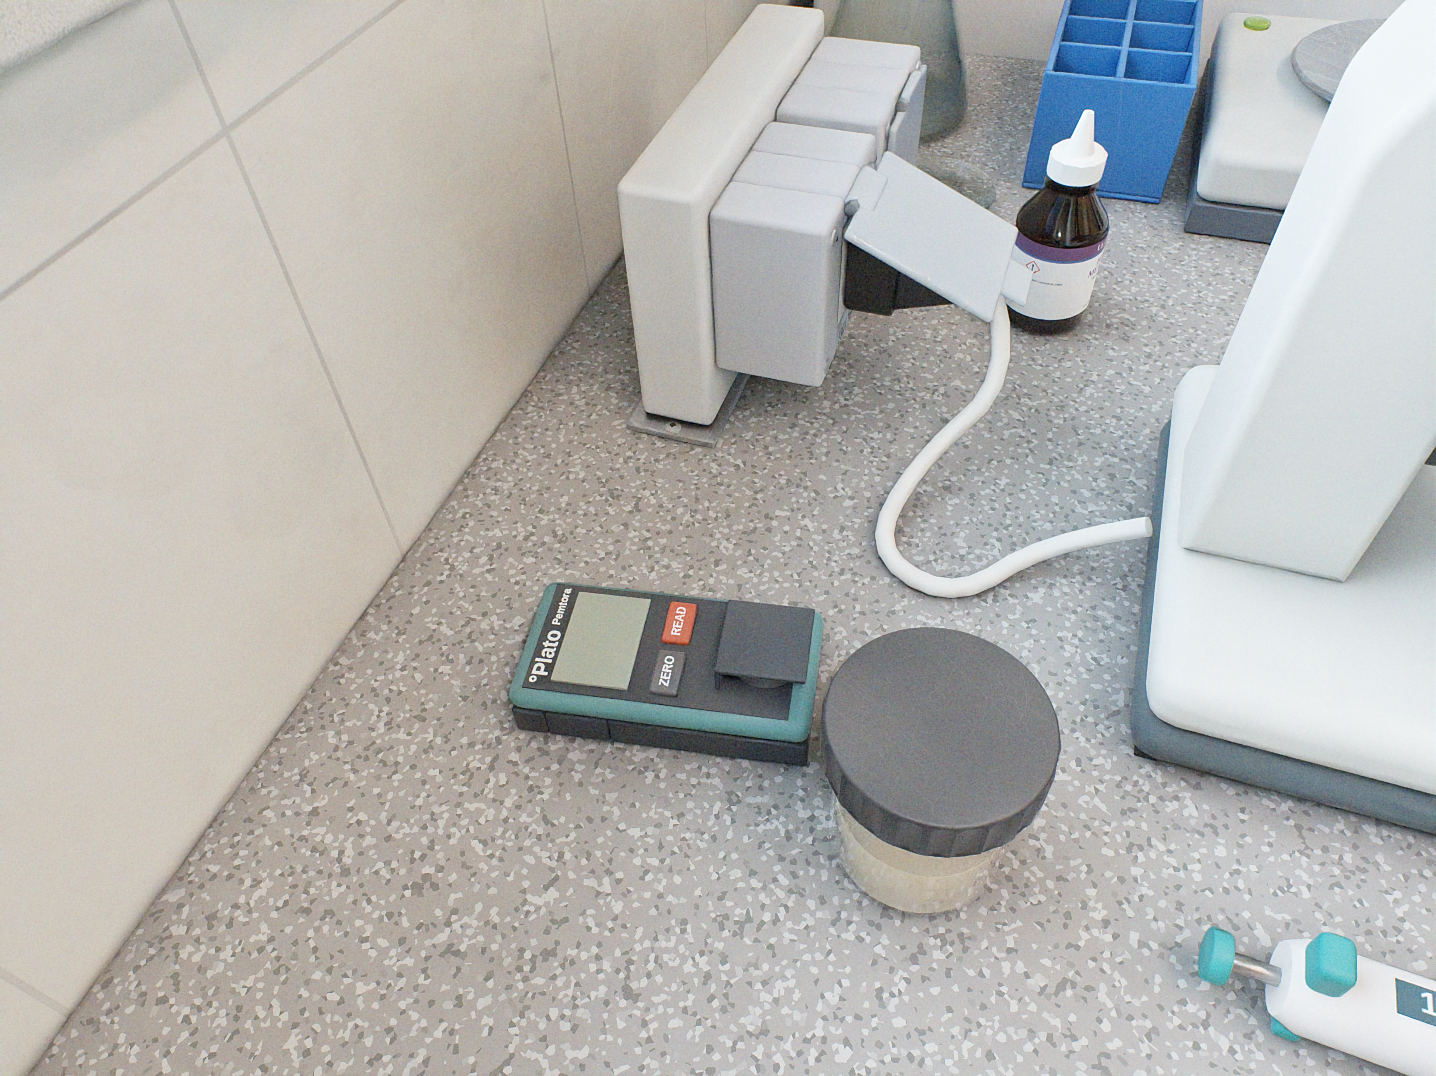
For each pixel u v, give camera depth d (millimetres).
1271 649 337
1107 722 378
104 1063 314
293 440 366
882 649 312
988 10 751
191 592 335
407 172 393
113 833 328
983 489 458
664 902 339
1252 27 644
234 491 343
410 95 384
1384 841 344
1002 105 695
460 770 375
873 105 460
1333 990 284
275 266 338
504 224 469
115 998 326
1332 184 272
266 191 327
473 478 475
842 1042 309
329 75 342
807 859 347
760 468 473
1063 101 581
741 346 451
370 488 417
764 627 364
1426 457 308
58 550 284
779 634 362
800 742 360
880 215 413
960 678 304
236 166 313
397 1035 315
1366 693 325
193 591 336
